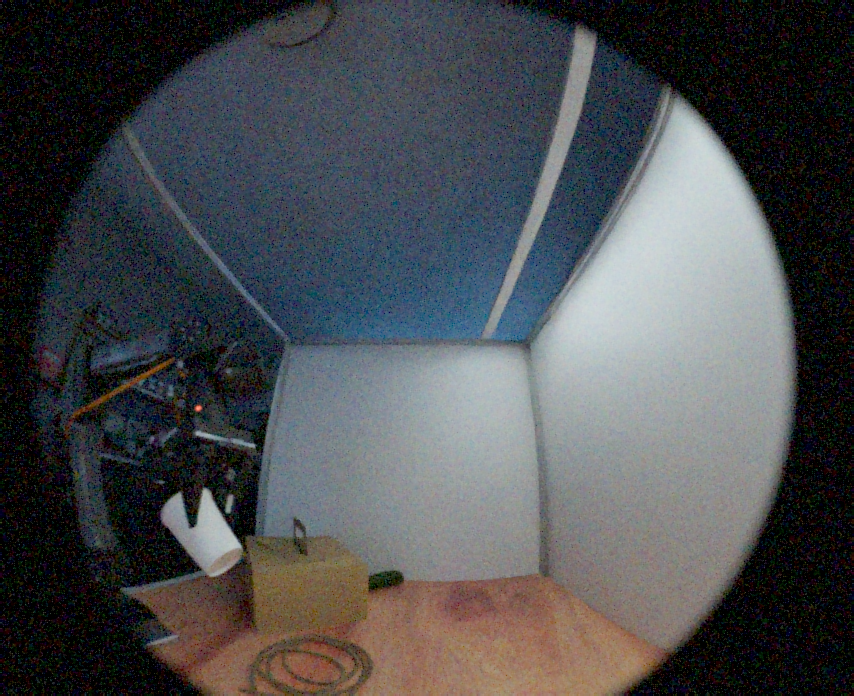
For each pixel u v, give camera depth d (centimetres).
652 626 16.4
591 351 52.4
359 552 67.9
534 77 55.9
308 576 38.2
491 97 70.0
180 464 21.7
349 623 38.4
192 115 56.4
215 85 46.4
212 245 145.7
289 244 155.4
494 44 44.6
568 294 61.7
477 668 24.2
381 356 93.9
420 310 231.3
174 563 97.9
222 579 43.0
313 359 94.8
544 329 78.0
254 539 48.3
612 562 34.7
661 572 21.4
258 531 68.4
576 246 145.2
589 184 101.1
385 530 70.6
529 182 109.2
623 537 34.0
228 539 20.8
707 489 18.4
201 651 15.3
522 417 82.5
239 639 23.4
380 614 43.6
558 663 20.6
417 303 221.4
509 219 134.4
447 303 219.7
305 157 98.9
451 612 44.9
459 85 66.6
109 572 10.6
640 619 20.2
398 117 82.8
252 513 198.6
